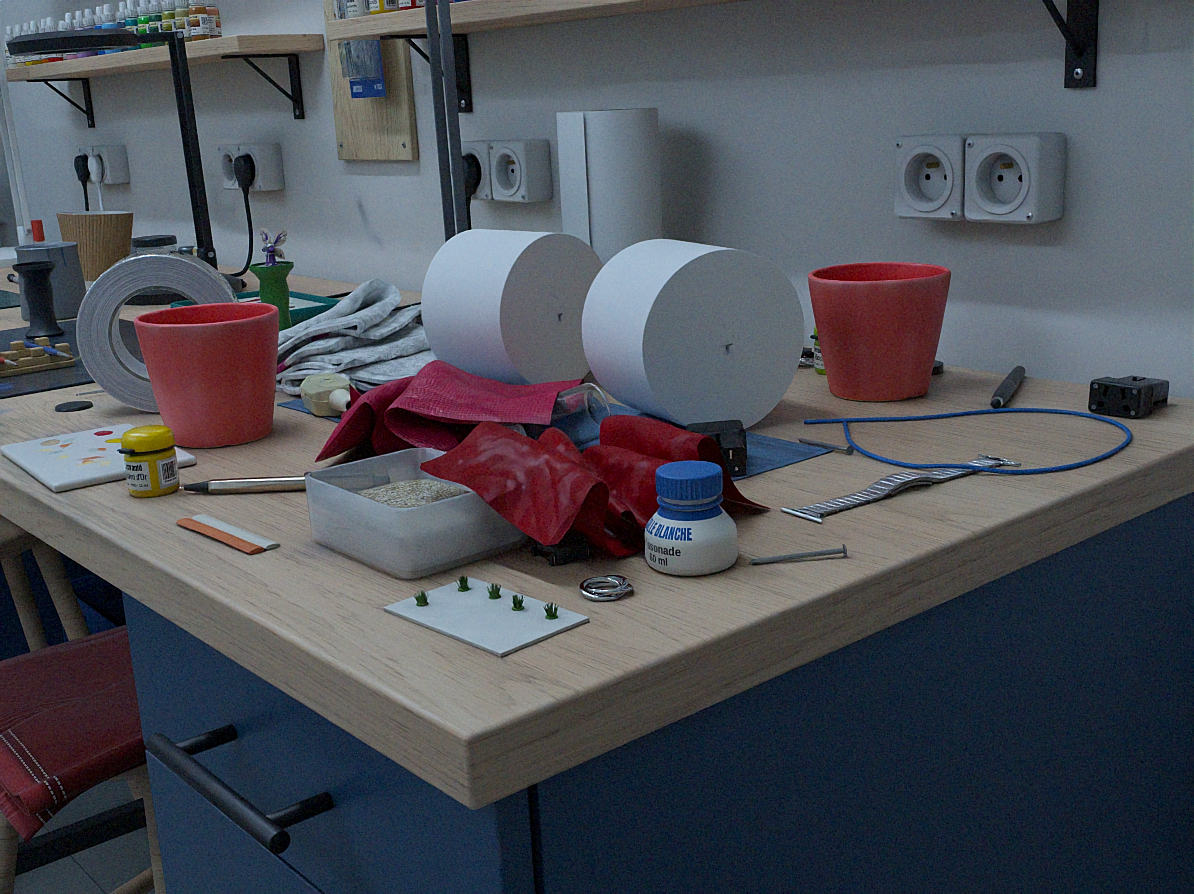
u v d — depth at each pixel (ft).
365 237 6.224
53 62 7.605
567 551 2.376
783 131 4.188
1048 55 3.463
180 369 3.244
